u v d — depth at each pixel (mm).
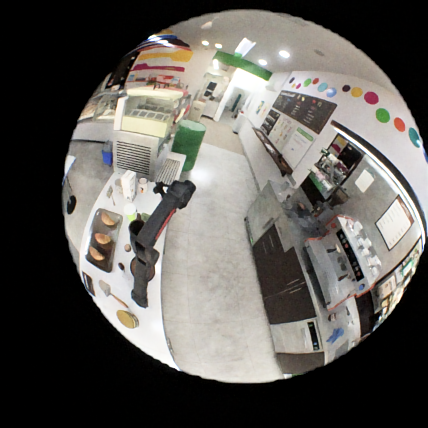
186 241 1714
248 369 597
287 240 1420
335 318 656
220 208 2444
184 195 466
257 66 3838
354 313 751
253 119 4763
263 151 3554
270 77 4231
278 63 2746
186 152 2414
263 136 3596
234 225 2314
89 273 244
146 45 1119
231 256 1870
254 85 5444
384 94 682
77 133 939
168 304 1019
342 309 822
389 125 794
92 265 304
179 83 3528
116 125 553
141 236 318
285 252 1398
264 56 2594
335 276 973
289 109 2742
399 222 686
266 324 1261
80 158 1186
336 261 1044
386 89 581
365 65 539
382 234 858
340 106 1526
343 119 1495
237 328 1120
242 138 5367
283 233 1503
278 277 1374
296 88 2623
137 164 806
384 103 758
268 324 1234
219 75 7684
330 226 1054
